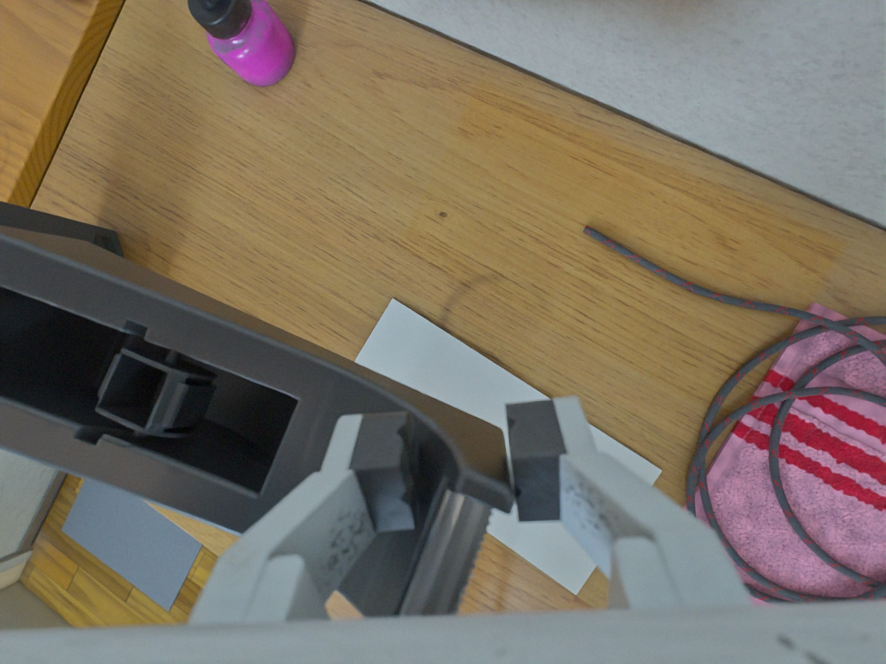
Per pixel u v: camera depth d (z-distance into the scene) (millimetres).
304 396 122
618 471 73
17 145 422
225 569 67
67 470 119
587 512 77
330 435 119
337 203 340
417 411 109
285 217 348
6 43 427
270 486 120
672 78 252
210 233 360
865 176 246
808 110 224
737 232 289
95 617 1382
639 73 262
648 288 298
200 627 54
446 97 326
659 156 298
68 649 53
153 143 371
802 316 272
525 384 310
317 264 342
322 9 345
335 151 341
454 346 320
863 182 251
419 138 329
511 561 312
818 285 280
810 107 222
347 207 339
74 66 419
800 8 179
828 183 267
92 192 382
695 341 292
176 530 1329
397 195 332
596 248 305
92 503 1385
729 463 284
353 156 338
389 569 96
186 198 364
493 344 317
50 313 138
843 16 173
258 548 70
